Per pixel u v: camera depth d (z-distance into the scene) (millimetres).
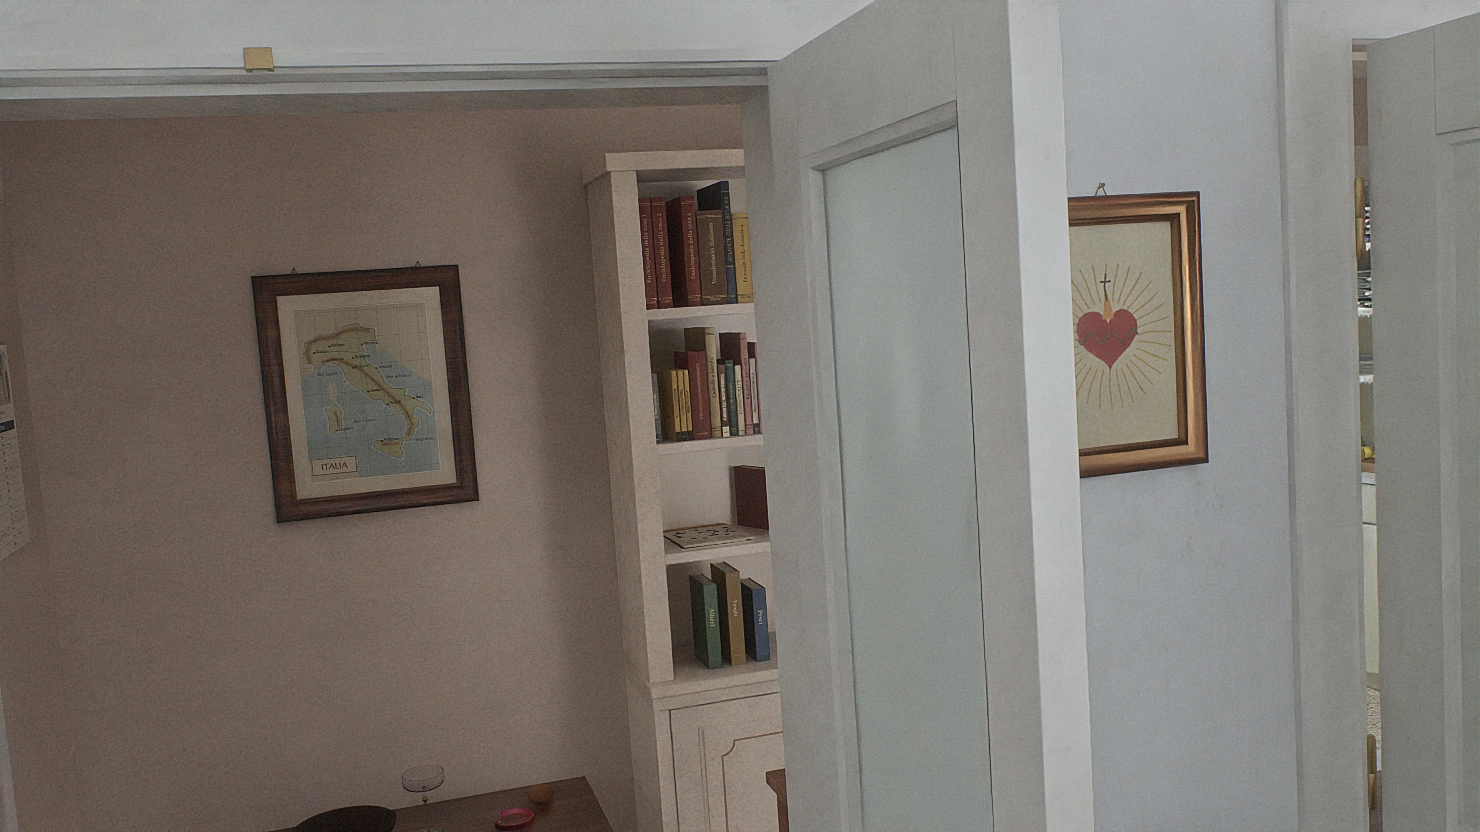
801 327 1346
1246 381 1605
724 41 1365
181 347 3170
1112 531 1562
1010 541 948
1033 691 935
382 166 3281
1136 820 1603
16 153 3033
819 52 1224
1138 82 1529
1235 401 1602
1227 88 1566
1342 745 1675
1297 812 1676
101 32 1188
